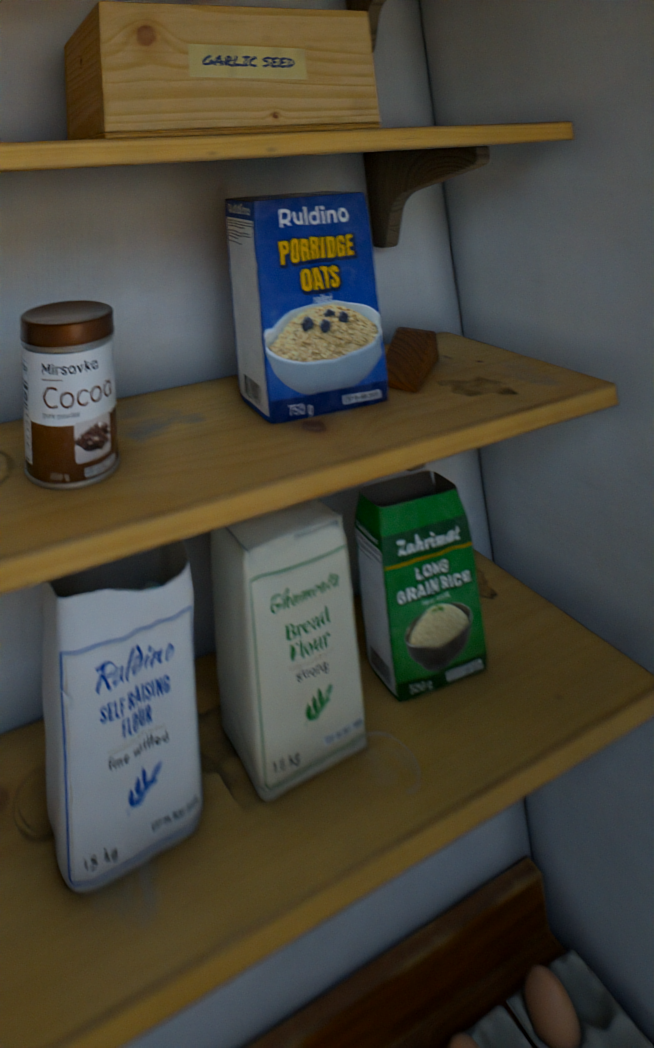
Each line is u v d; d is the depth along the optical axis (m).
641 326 0.575
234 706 0.486
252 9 0.506
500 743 0.487
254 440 0.496
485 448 0.741
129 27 0.467
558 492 0.654
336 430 0.505
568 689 0.532
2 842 0.435
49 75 0.635
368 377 0.554
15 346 0.579
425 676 0.536
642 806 0.577
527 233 0.686
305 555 0.495
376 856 0.414
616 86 0.594
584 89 0.624
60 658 0.423
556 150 0.653
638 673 0.544
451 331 0.771
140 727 0.428
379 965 0.598
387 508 0.557
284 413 0.526
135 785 0.418
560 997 0.569
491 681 0.544
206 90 0.479
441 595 0.553
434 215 0.792
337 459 0.457
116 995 0.352
